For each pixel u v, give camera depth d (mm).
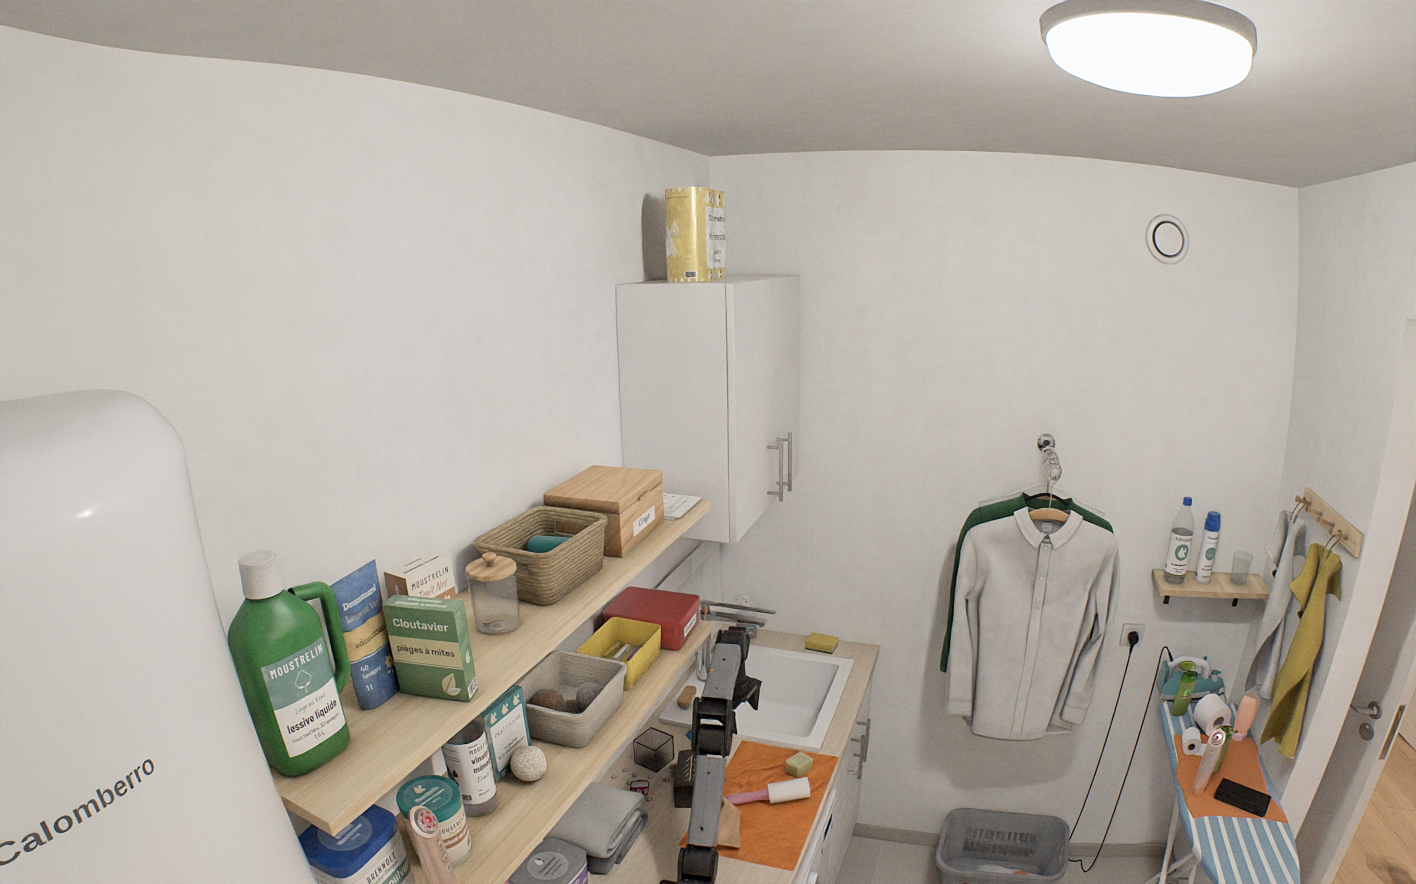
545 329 1532
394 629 951
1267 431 1829
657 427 1845
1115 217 1896
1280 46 629
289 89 842
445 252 1216
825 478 2430
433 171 1160
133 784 303
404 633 951
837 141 1971
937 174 2072
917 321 2203
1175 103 1032
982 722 2101
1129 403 2006
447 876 912
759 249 2332
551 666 1549
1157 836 2227
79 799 269
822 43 984
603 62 1081
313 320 960
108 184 608
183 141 697
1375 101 755
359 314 1045
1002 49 924
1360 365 1306
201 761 369
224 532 832
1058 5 684
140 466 355
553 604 1266
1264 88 800
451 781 1070
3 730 239
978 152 2008
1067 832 2242
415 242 1143
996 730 2088
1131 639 2110
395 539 1153
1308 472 1616
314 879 527
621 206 1796
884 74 1158
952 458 2259
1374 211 1209
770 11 839
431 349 1208
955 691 2111
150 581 347
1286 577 1593
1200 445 1937
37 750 252
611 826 1529
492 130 1293
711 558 2551
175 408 750
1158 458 2003
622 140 1768
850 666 2336
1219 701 1746
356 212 1011
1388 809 2127
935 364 2213
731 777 1845
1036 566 1957
